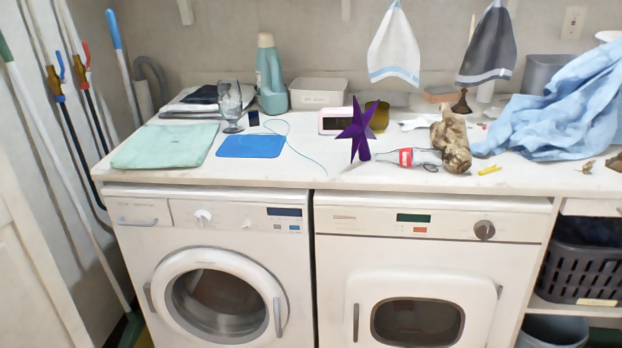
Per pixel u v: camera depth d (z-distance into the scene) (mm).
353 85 1596
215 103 1454
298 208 1078
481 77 1229
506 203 1000
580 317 1407
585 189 959
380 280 1123
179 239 1198
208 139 1234
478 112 1382
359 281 1137
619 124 1097
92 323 1491
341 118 1239
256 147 1205
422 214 1035
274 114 1433
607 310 1178
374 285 1133
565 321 1478
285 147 1205
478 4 1412
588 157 1074
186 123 1406
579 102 1039
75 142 1329
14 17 1112
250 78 1638
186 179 1100
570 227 1317
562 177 991
